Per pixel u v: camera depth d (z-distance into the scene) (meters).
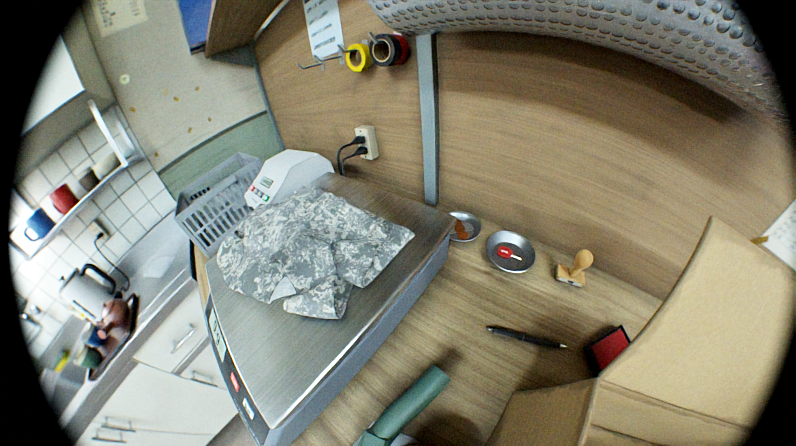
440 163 0.408
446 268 0.348
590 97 0.166
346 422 0.179
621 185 0.197
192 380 0.341
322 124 0.565
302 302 0.170
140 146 0.309
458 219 0.427
